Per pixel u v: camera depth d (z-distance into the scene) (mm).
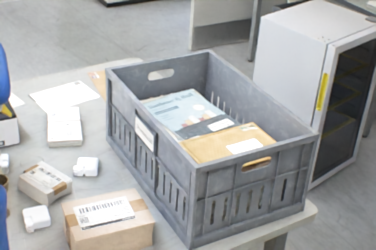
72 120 2076
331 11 3058
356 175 3291
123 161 1916
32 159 1913
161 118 1854
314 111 2890
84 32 4758
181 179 1566
